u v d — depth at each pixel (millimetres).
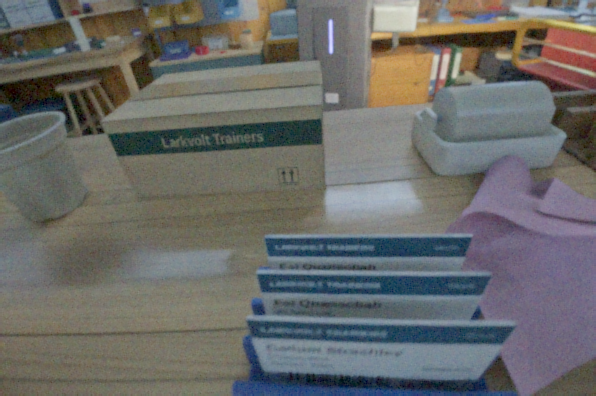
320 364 132
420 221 245
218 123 255
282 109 245
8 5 2049
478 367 123
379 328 109
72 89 2032
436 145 278
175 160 280
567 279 161
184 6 2223
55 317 201
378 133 375
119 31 2335
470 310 134
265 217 267
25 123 298
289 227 254
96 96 2648
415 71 1861
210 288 211
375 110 432
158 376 165
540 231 162
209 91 291
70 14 2200
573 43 1069
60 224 286
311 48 1031
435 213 251
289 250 153
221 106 258
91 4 2201
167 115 254
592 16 1652
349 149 349
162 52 2429
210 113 250
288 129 255
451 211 251
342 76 1050
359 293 133
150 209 292
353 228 246
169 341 182
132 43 2039
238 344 177
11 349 184
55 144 267
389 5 986
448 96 276
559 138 263
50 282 228
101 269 234
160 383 162
